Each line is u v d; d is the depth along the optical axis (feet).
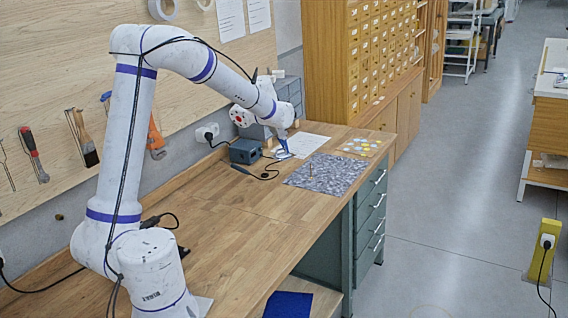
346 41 8.881
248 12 7.399
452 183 11.857
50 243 5.091
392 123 11.595
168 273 3.773
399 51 12.080
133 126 3.823
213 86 4.382
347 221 6.884
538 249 8.050
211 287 4.654
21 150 4.490
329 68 9.343
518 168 12.338
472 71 21.075
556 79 9.845
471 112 16.354
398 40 11.779
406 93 12.277
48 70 4.588
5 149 4.345
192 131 6.905
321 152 7.426
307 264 8.007
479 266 8.859
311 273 8.054
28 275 4.749
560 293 8.027
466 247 9.424
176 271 3.868
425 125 15.536
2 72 4.186
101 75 5.165
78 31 4.804
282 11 8.527
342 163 6.991
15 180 4.490
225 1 6.838
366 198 7.197
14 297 4.648
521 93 17.872
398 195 11.503
